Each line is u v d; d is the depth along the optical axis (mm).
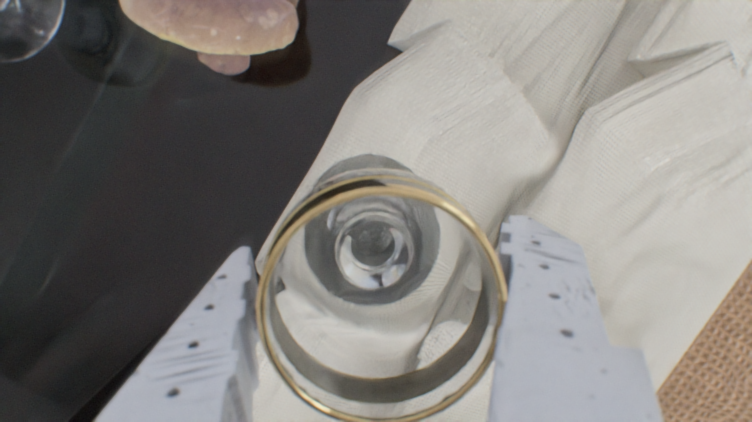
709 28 174
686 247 190
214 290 89
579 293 83
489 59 140
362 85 172
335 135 179
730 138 162
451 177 184
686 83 151
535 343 58
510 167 176
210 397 65
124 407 64
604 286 191
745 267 195
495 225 187
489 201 185
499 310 81
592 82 181
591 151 177
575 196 178
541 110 180
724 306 197
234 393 70
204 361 72
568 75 180
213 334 77
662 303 194
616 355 56
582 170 176
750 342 200
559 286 85
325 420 196
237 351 78
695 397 202
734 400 203
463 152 179
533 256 95
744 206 183
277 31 141
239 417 73
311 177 181
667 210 188
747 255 194
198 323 80
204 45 132
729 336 199
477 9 175
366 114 179
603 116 173
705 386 202
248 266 97
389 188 77
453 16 175
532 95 180
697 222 189
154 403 64
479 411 195
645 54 171
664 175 184
